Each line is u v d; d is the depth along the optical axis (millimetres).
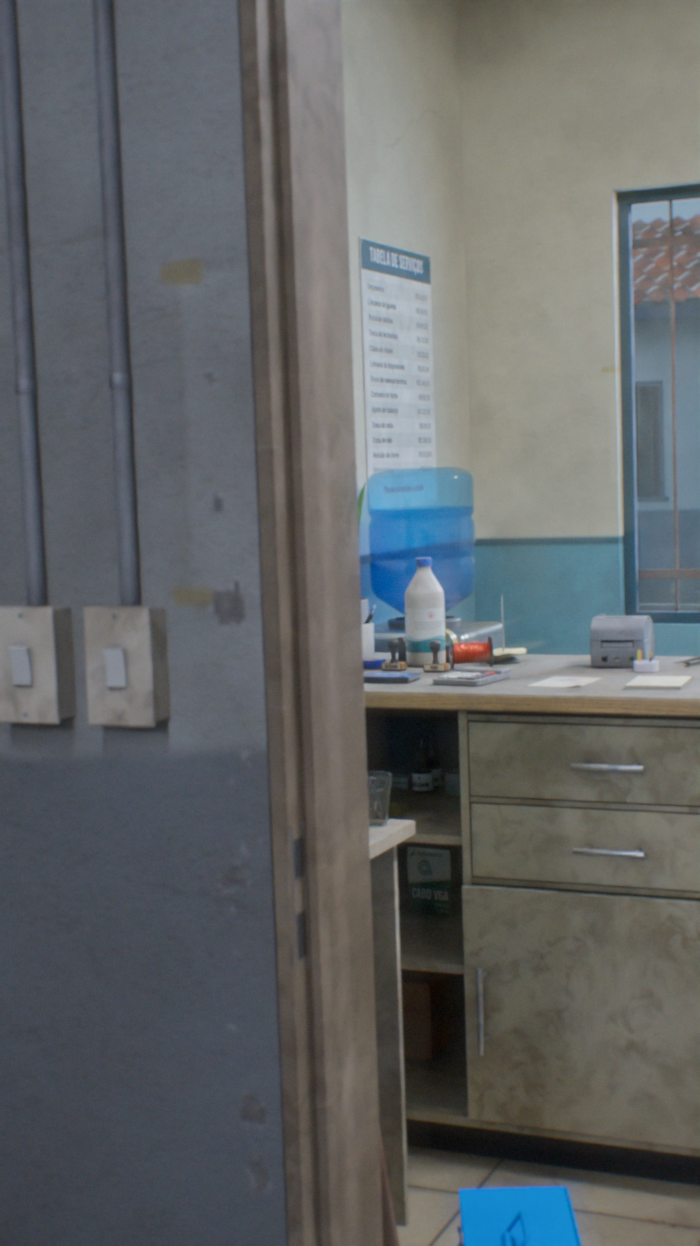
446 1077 3608
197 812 1698
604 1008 3230
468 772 3312
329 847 1752
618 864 3208
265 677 1653
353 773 1807
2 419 1743
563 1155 3367
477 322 5080
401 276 4607
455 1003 3895
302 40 1680
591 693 3204
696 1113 3179
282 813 1662
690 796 3140
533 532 5076
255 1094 1704
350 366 1793
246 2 1590
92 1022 1773
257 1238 1720
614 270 4910
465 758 3312
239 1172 1721
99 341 1688
